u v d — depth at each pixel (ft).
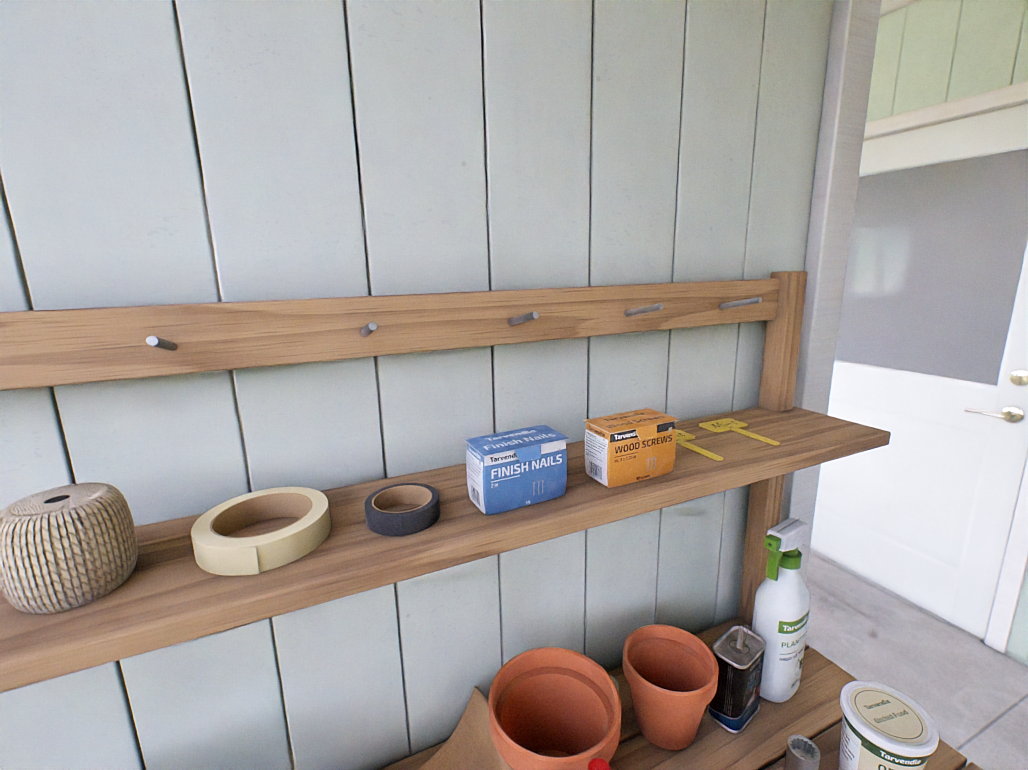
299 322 1.490
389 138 1.604
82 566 1.088
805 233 2.516
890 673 5.956
